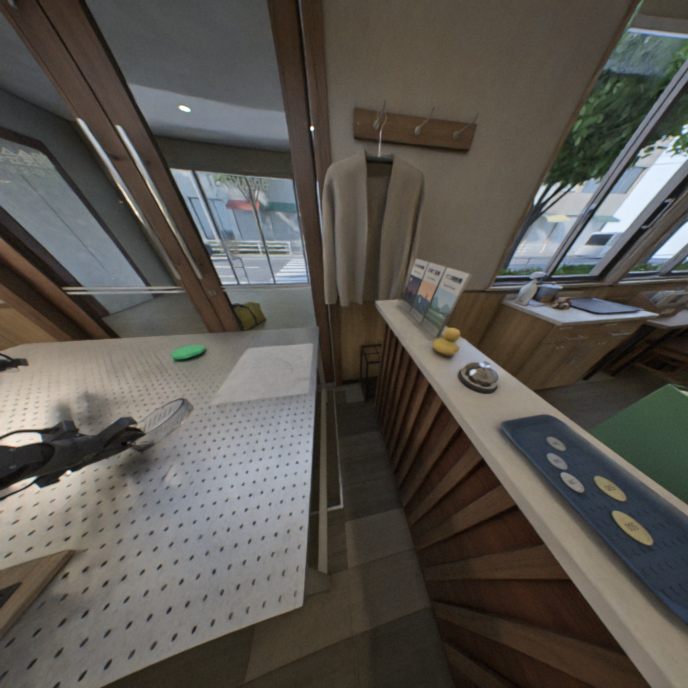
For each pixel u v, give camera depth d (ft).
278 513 1.237
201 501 1.286
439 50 2.265
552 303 4.416
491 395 1.255
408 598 2.423
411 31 2.154
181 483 1.374
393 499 3.269
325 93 2.253
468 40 2.271
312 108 2.300
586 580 0.620
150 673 2.065
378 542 2.823
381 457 3.864
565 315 3.902
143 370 2.428
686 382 5.329
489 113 2.662
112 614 0.941
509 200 3.390
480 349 5.654
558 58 2.510
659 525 0.721
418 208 2.881
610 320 3.840
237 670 2.057
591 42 2.500
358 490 3.367
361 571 2.590
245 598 0.965
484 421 1.079
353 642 2.177
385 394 3.437
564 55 2.507
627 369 6.705
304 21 1.978
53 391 2.112
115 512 1.251
